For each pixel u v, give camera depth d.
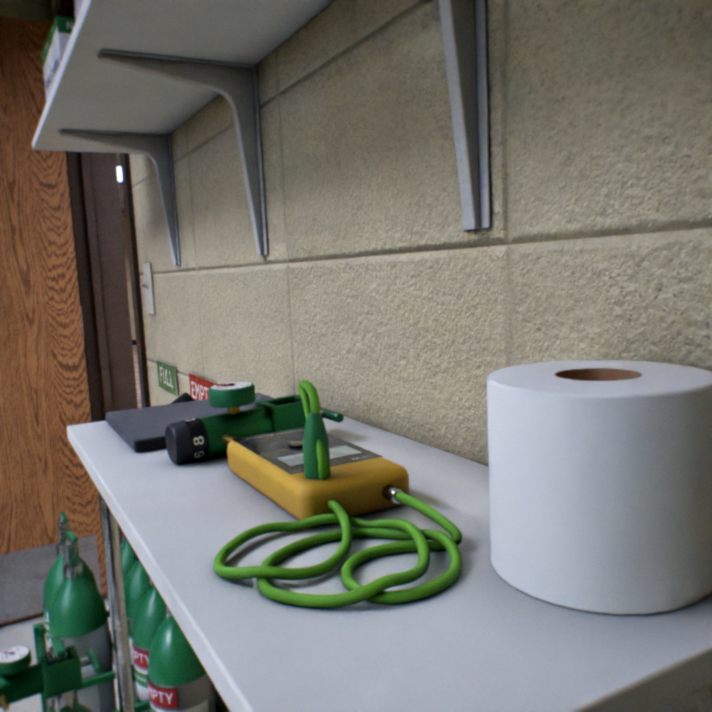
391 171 0.626
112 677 1.344
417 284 0.607
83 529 2.596
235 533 0.425
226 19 0.717
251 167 0.893
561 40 0.436
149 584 1.295
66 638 1.321
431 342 0.597
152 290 1.524
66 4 2.257
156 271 1.485
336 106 0.704
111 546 0.892
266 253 0.905
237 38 0.776
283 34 0.770
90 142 1.309
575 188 0.438
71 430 0.748
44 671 0.855
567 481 0.305
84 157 2.515
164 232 1.388
